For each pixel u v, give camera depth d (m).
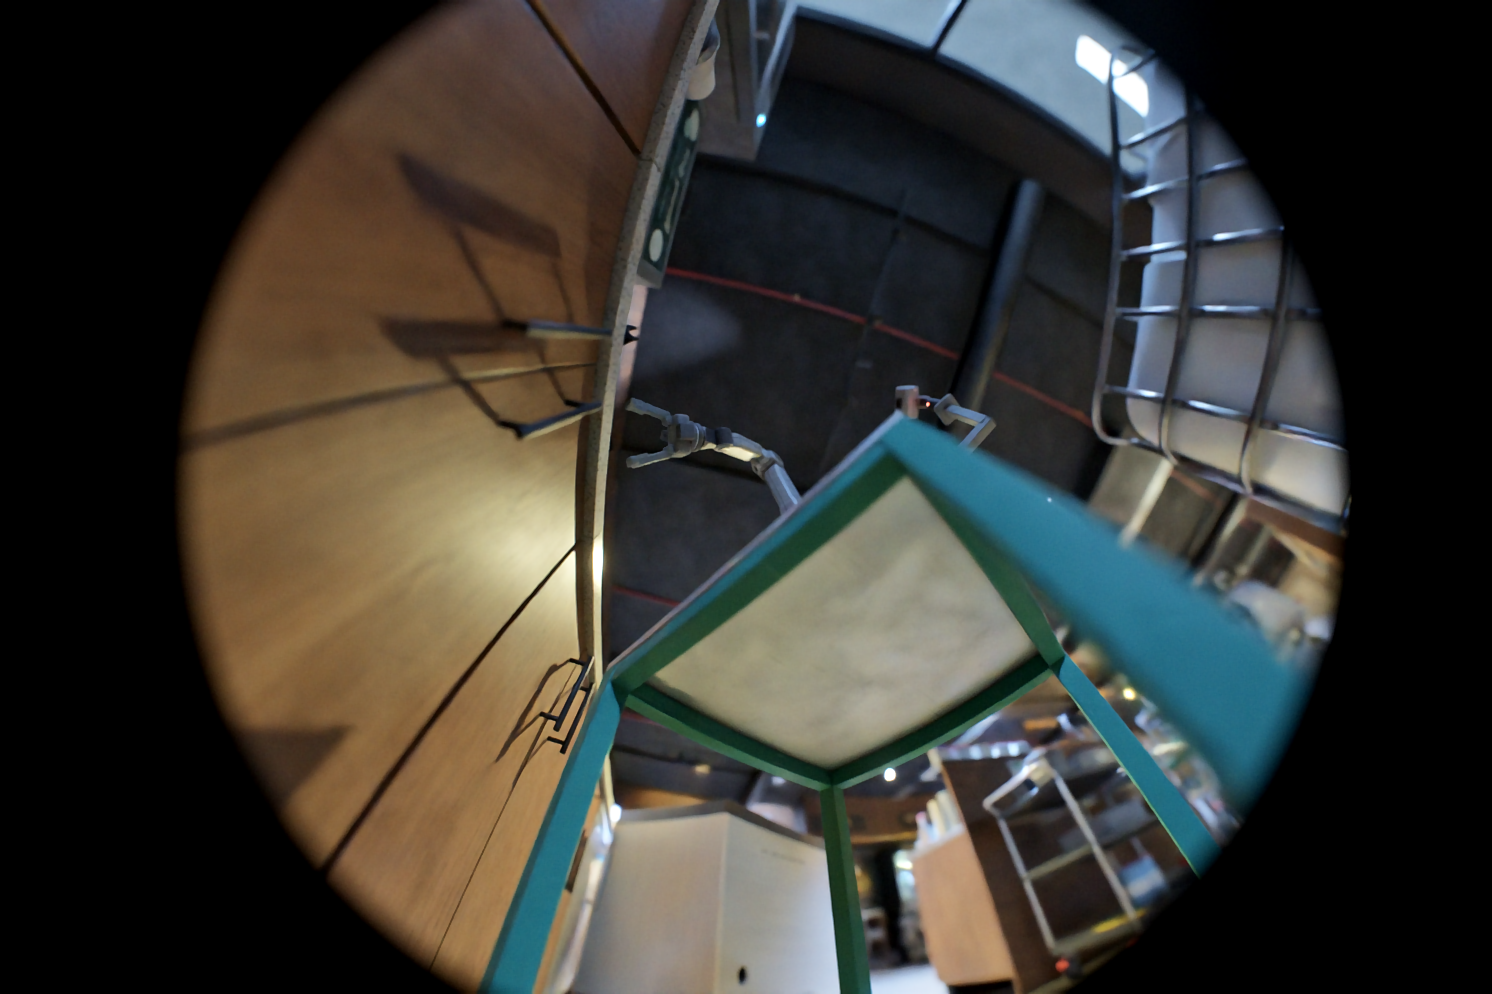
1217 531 2.767
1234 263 0.324
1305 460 0.259
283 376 0.086
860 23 1.071
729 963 0.585
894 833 4.687
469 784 0.267
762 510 2.813
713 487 2.738
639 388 2.522
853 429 2.642
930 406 0.840
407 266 0.136
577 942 0.748
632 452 2.627
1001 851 1.183
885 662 0.449
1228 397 0.398
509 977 0.111
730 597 0.357
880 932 3.144
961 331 2.323
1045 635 0.395
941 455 0.224
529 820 0.420
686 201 1.996
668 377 2.493
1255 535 2.773
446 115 0.109
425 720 0.210
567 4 0.124
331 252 0.089
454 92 0.104
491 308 0.223
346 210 0.087
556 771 0.549
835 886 0.388
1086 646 0.101
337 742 0.120
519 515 0.349
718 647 0.434
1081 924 0.751
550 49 0.141
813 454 2.723
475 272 0.192
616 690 0.420
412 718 0.194
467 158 0.139
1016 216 1.688
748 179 1.938
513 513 0.336
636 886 0.872
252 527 0.081
